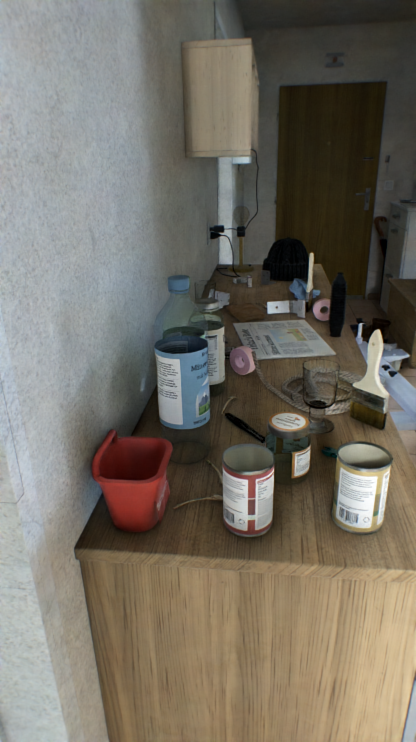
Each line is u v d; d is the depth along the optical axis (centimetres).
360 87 448.9
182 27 143.8
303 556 67.3
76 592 71.6
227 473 68.6
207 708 81.9
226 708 81.3
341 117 460.0
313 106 459.2
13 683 64.5
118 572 72.3
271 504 71.0
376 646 71.9
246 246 518.2
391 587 67.3
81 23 68.5
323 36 438.8
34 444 57.4
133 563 69.6
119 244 88.2
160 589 72.6
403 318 370.9
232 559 67.3
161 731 85.8
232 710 81.3
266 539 70.5
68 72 64.5
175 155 137.9
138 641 77.5
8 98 50.0
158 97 115.7
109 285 83.2
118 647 78.6
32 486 55.9
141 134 101.4
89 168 72.8
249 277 206.4
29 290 55.4
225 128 149.3
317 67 448.5
